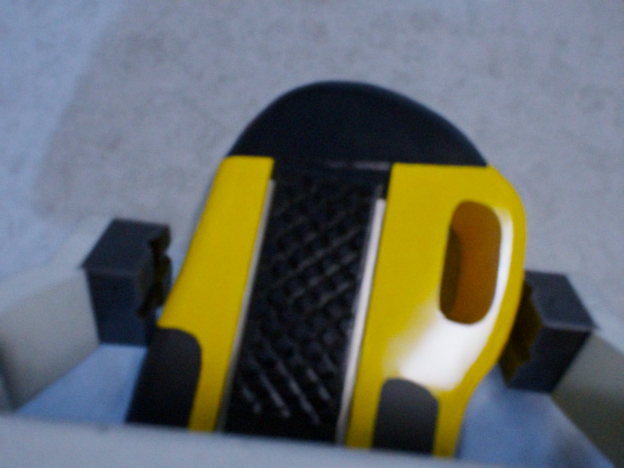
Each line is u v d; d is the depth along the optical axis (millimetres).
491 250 88
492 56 115
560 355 83
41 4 118
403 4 117
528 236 108
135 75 115
